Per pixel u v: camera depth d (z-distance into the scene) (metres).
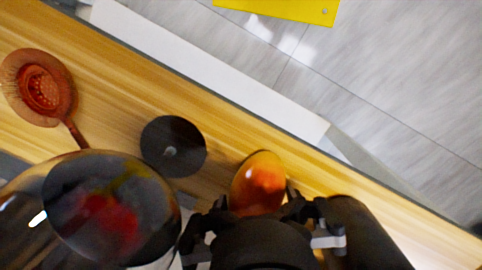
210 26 0.933
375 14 0.884
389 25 0.895
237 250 0.127
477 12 0.862
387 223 0.304
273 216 0.189
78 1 0.766
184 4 0.910
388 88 0.979
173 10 0.920
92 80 0.258
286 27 0.918
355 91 0.991
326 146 0.898
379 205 0.295
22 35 0.245
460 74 0.943
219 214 0.213
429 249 0.315
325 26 0.905
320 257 0.332
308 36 0.925
